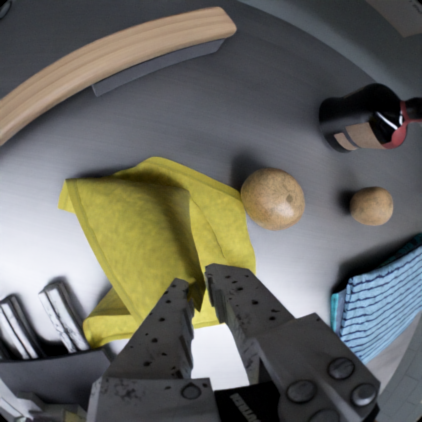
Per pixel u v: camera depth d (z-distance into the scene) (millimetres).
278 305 77
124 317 185
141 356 62
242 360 77
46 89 120
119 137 180
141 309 116
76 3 148
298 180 228
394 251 290
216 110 201
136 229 124
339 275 253
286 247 228
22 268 159
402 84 263
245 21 204
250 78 209
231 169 208
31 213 161
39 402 128
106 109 175
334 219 245
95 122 173
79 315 176
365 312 239
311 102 230
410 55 186
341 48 256
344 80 246
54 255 168
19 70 142
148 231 121
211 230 199
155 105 186
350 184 250
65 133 166
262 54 211
